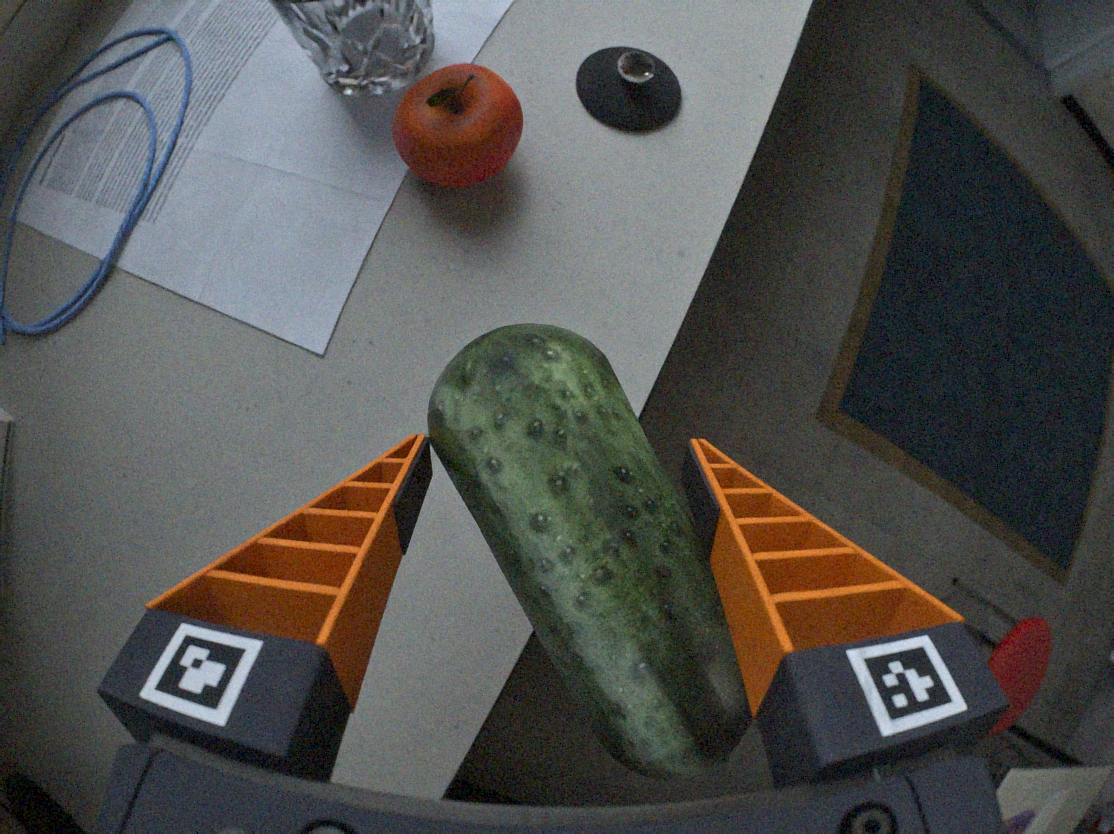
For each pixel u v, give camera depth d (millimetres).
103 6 234
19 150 228
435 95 194
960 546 1264
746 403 1207
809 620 91
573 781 1186
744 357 1206
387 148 257
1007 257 1274
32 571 239
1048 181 1310
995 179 1274
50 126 234
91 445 245
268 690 66
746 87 272
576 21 265
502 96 210
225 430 253
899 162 1238
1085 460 1317
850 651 74
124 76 240
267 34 249
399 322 260
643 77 243
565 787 1185
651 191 268
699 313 1198
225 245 251
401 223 259
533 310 264
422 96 205
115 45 237
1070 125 1342
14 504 238
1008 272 1274
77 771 239
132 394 248
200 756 57
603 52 260
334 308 256
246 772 57
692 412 1198
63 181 238
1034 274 1287
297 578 104
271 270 253
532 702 1177
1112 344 1338
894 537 1243
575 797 1187
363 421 259
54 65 231
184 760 50
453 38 259
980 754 1302
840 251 1226
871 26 1244
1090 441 1320
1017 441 1277
